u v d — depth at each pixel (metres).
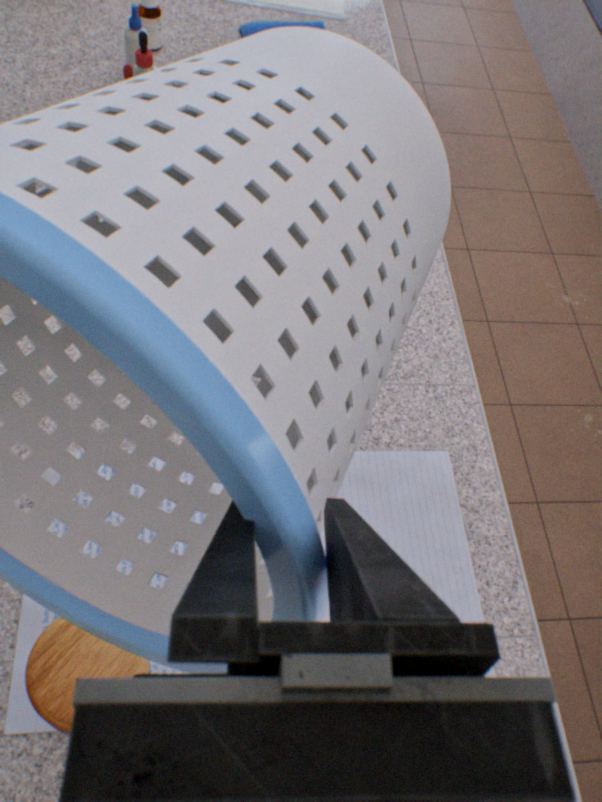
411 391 0.816
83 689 0.136
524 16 3.021
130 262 0.209
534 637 0.680
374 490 0.739
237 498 0.209
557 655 1.570
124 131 0.254
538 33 2.897
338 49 0.375
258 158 0.274
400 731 0.136
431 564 0.704
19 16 1.092
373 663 0.140
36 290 0.185
